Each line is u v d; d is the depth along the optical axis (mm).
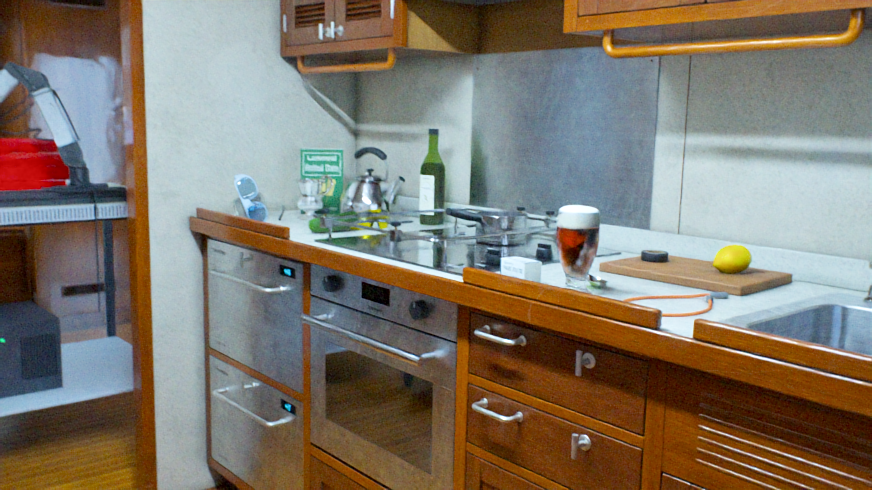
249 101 2627
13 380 2874
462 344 1672
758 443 1191
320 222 2073
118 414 3364
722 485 1242
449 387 1714
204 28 2501
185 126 2503
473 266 1758
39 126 4371
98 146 4578
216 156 2580
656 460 1330
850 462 1091
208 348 2613
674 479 1306
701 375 1254
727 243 1822
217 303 2535
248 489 2476
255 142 2659
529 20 2226
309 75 2753
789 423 1152
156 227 2487
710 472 1256
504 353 1580
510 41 2286
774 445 1172
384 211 2368
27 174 3027
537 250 1890
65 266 4549
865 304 1482
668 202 1948
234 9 2554
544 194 2241
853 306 1466
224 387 2541
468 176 2474
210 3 2503
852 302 1497
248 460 2460
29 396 2886
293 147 2750
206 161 2561
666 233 1944
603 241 2085
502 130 2343
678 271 1672
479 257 1874
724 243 1828
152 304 2510
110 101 4587
